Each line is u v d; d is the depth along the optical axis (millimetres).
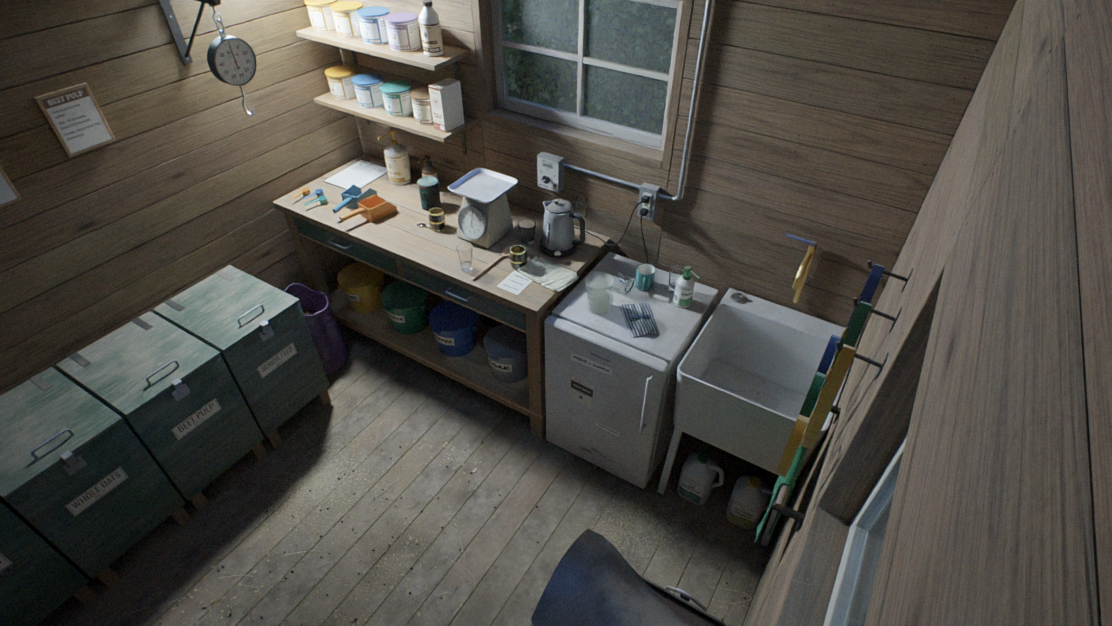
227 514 2732
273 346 2754
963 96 1819
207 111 2630
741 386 2624
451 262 2691
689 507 2793
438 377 3384
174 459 2514
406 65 2920
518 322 2605
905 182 2043
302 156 3127
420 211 3010
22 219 2196
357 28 2752
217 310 2703
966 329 612
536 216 2991
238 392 2675
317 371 3055
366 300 3409
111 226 2461
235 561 2568
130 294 2623
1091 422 278
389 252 2764
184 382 2426
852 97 1979
